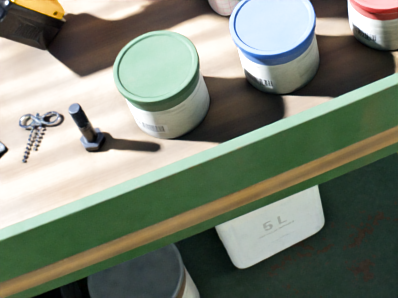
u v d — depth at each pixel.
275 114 0.989
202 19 1.099
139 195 0.871
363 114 0.912
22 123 1.035
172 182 0.875
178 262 1.438
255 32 0.968
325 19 1.068
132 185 0.864
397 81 0.897
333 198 1.655
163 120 0.960
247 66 0.991
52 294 1.602
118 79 0.952
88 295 1.597
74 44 1.104
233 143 0.878
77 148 0.999
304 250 1.594
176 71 0.949
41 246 0.875
